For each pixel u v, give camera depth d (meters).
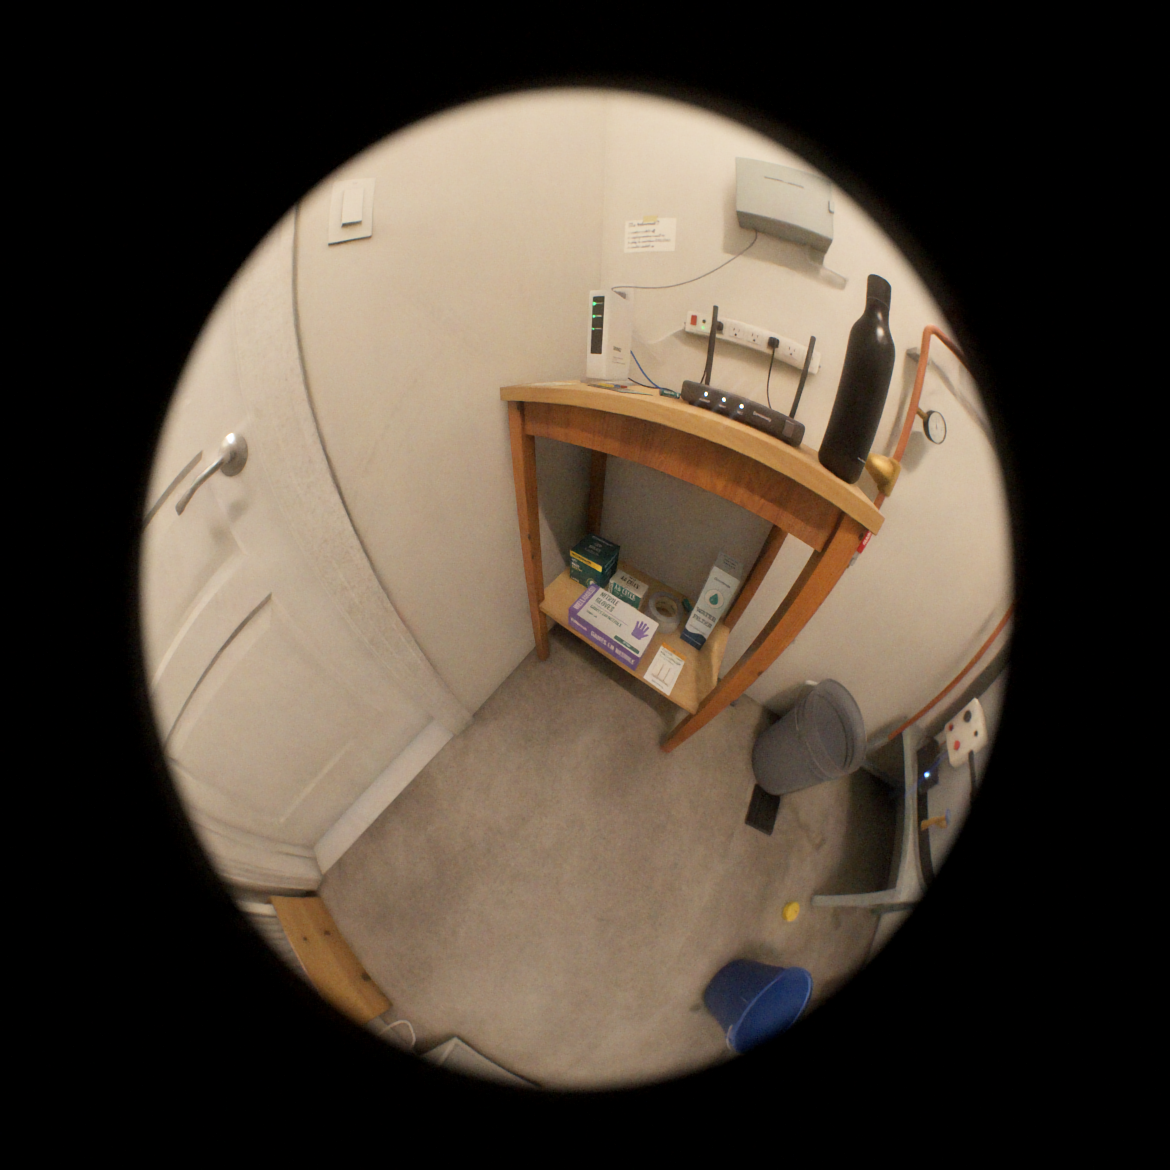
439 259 0.185
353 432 0.244
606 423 0.345
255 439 0.111
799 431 0.227
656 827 0.600
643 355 0.532
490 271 0.260
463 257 0.209
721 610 0.571
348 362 0.184
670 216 0.235
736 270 0.259
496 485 0.546
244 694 0.186
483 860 0.512
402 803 0.577
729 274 0.275
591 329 0.374
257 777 0.187
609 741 0.801
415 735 0.728
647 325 0.473
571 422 0.380
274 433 0.132
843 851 0.336
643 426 0.313
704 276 0.293
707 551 0.735
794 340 0.281
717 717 0.843
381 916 0.281
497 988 0.214
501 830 0.585
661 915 0.402
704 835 0.562
